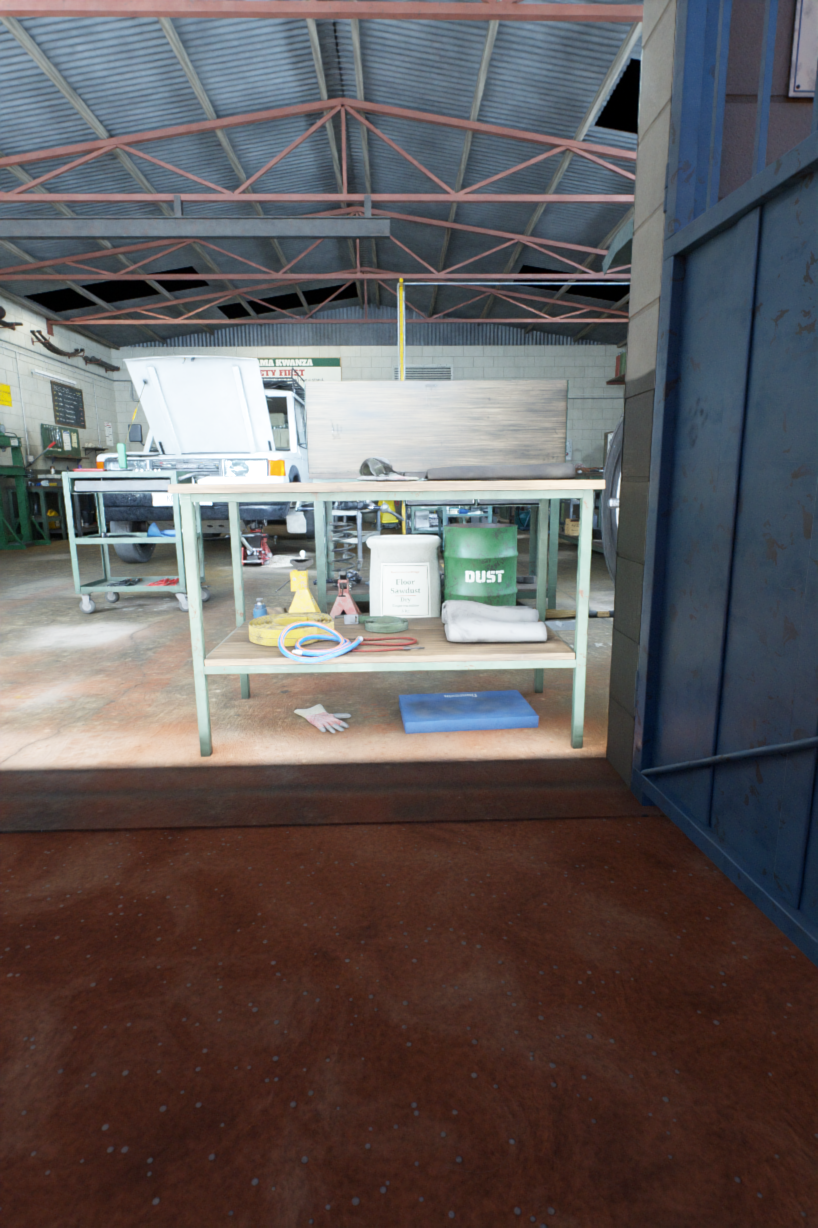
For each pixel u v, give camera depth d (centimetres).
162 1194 73.3
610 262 221.2
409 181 711.2
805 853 101.4
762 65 103.6
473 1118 81.8
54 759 189.2
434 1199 72.6
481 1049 91.8
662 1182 74.0
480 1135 79.7
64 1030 95.6
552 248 839.3
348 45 502.9
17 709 231.9
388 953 110.8
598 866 135.2
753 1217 70.4
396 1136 79.7
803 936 99.0
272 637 197.8
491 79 517.5
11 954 111.3
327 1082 87.0
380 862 137.4
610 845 142.9
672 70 135.0
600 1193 73.0
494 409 364.2
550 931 115.8
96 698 243.1
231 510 227.5
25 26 430.9
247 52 495.2
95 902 125.1
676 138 127.4
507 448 368.6
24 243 743.6
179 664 288.0
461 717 208.9
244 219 575.7
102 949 112.3
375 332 1241.3
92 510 1051.2
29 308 948.3
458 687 252.0
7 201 567.3
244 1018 97.6
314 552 746.9
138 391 628.0
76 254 796.3
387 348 1237.7
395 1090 85.7
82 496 1104.3
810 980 103.7
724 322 118.2
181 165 637.9
